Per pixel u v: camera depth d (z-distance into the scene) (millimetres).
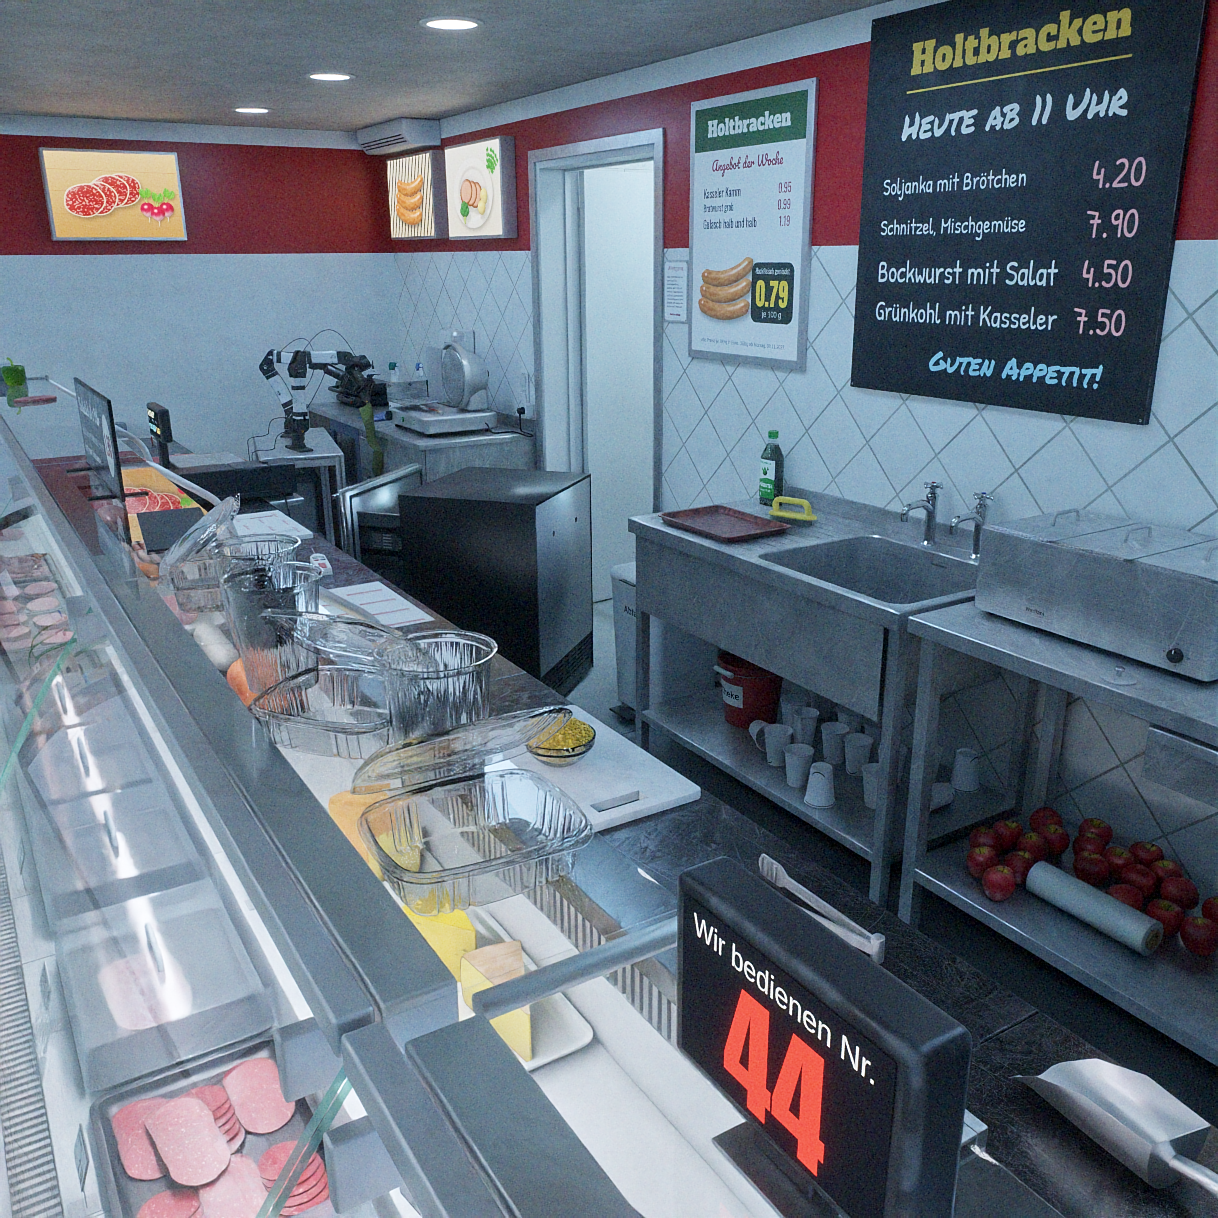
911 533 3306
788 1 3047
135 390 5894
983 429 3032
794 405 3679
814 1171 560
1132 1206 956
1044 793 2978
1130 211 2542
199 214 5836
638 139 4156
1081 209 2646
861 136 3228
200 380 6056
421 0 3000
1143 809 2807
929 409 3184
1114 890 2513
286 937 820
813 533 3371
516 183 5045
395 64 3995
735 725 3623
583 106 4461
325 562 2920
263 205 5993
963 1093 504
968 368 3013
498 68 4098
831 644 2830
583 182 4941
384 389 6252
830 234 3403
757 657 3110
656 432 4389
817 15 3230
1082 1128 1012
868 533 3340
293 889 880
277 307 6172
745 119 3618
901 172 3095
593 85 4374
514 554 3943
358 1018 736
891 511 3361
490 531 3947
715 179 3801
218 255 5938
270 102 4946
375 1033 716
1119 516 2724
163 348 5913
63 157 5365
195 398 6066
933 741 2652
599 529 5477
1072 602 2357
